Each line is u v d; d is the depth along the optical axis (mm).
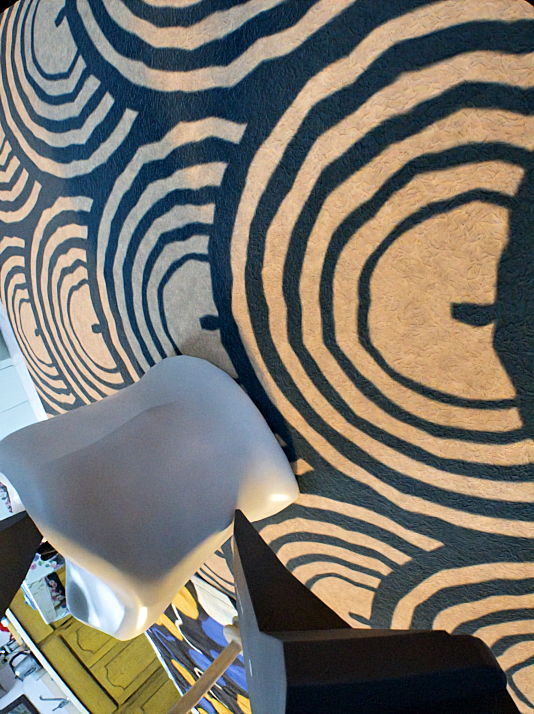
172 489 103
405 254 85
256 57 87
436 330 87
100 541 86
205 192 113
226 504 116
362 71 75
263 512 137
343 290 98
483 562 103
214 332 134
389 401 102
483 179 70
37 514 81
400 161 78
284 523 153
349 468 120
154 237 134
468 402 89
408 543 117
